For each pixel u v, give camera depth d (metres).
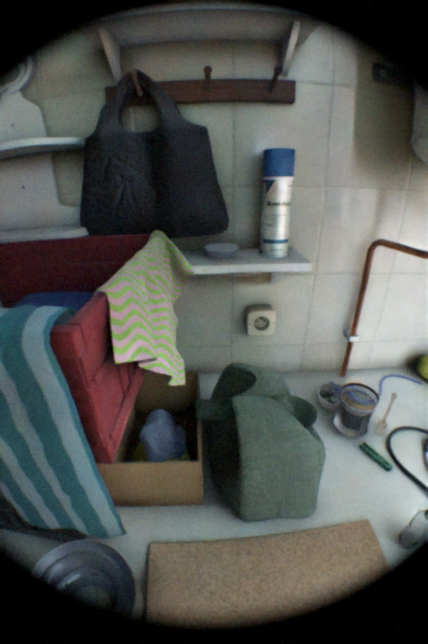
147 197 0.512
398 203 0.580
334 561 0.349
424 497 0.424
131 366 0.287
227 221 0.550
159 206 0.509
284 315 0.705
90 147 0.471
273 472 0.399
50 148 0.489
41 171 0.540
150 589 0.327
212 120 0.515
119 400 0.249
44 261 0.485
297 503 0.409
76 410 0.187
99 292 0.220
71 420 0.188
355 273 0.655
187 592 0.324
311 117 0.510
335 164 0.549
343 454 0.530
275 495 0.407
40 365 0.165
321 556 0.358
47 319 0.162
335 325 0.718
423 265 0.644
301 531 0.396
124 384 0.258
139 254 0.321
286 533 0.396
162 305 0.332
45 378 0.169
